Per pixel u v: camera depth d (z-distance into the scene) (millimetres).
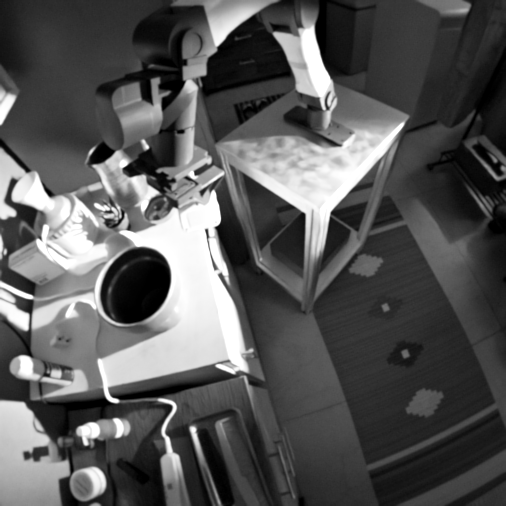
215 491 454
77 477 442
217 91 2372
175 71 286
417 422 1041
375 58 1767
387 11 1432
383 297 1340
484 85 1238
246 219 1039
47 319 544
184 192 372
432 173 1680
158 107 284
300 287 1263
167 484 430
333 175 654
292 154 701
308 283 1005
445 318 1243
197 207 492
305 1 357
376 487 937
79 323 533
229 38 1939
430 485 900
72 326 531
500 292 1258
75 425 535
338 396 1153
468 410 1022
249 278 1478
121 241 537
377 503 904
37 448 435
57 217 528
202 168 855
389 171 916
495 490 832
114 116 255
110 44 480
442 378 1113
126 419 539
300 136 732
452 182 1630
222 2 270
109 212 574
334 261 1304
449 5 1174
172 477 441
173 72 282
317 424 1105
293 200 674
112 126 267
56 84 505
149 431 524
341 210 1611
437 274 1360
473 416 1004
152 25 250
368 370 1186
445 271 1361
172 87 297
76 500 461
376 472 967
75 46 457
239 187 903
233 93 2328
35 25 393
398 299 1325
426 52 1355
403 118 736
